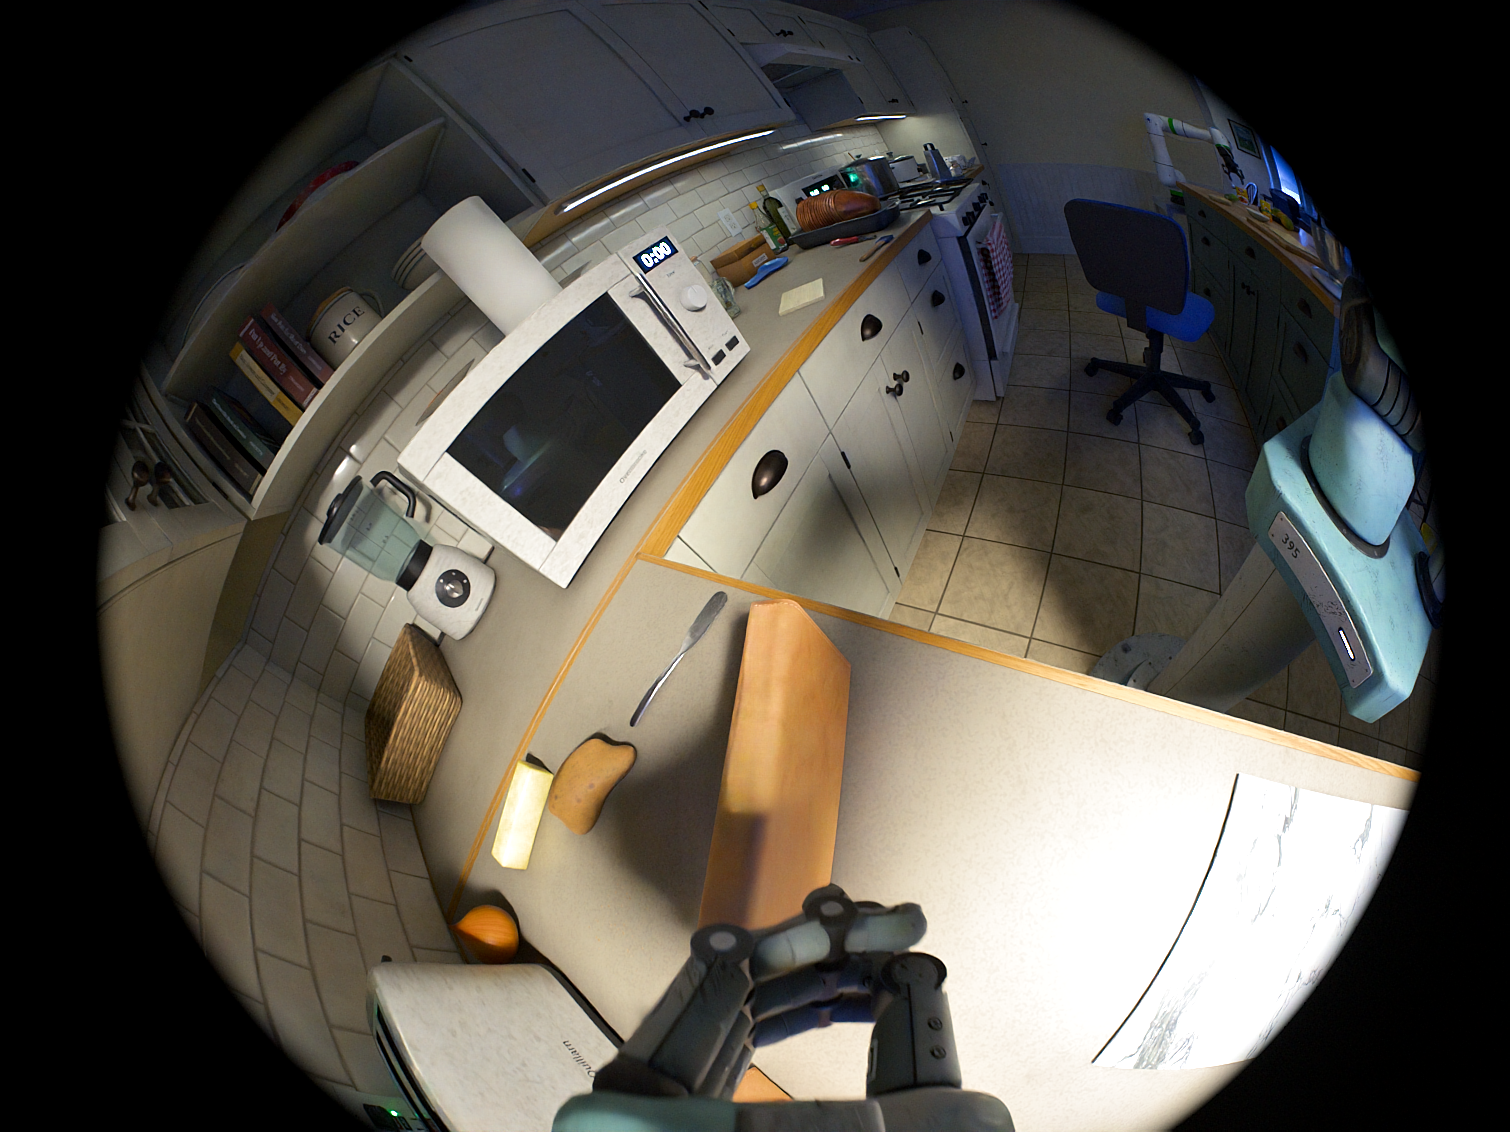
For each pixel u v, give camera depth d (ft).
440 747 1.726
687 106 1.653
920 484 3.904
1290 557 0.543
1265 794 0.317
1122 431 3.869
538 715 1.449
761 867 0.514
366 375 1.423
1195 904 0.314
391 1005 0.275
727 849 0.534
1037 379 4.973
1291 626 0.687
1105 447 3.915
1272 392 1.729
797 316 2.323
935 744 0.783
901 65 2.906
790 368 2.079
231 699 0.812
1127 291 2.443
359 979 0.421
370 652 2.143
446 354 2.106
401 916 0.911
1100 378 4.395
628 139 1.569
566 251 2.465
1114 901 0.430
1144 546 3.184
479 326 2.216
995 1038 0.370
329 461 1.642
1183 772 0.476
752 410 1.953
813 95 3.033
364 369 1.319
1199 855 0.368
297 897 0.476
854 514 3.029
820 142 3.984
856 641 0.998
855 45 2.281
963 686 0.817
